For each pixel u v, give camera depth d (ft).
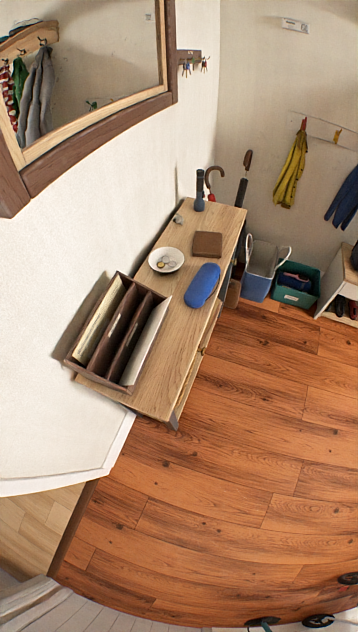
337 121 2.572
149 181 2.152
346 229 4.082
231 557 2.727
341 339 4.788
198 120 2.675
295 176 3.435
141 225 2.329
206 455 3.750
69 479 2.194
